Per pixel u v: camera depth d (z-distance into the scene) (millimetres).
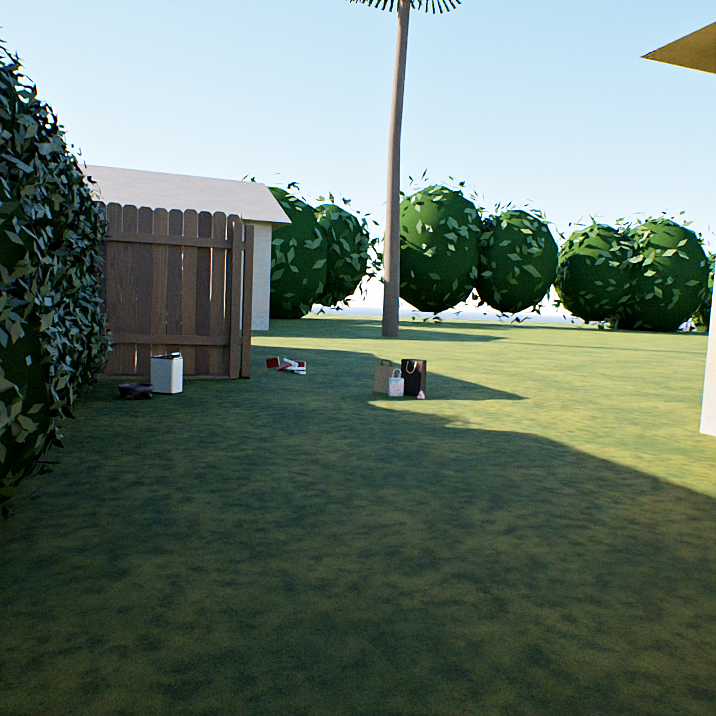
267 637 1585
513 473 3280
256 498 2683
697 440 4383
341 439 3910
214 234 6417
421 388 5958
